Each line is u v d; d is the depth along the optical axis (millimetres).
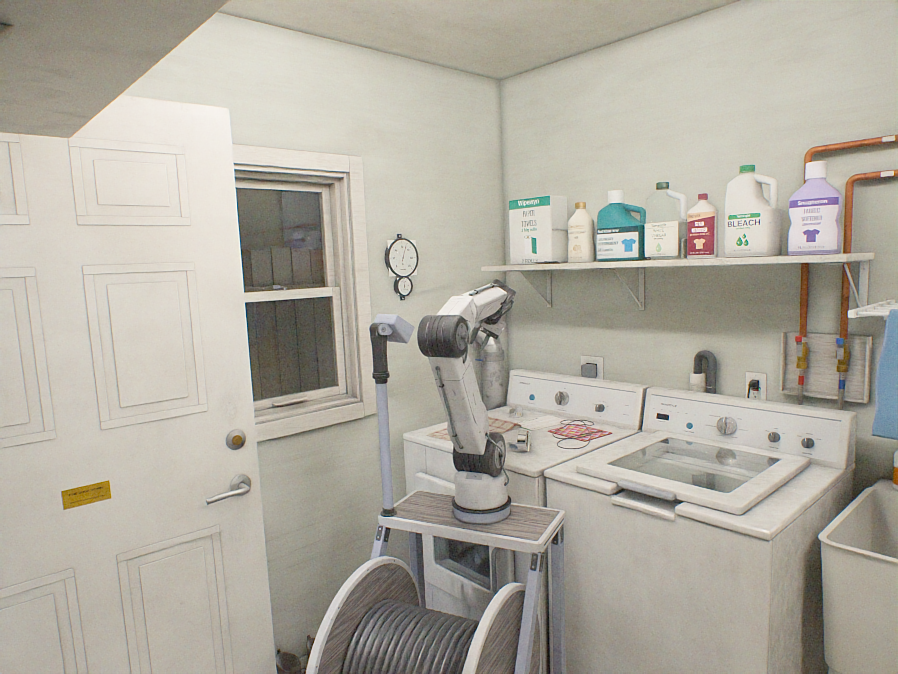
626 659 1808
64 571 1536
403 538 2698
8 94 439
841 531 1640
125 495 1619
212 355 1742
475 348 2914
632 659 1792
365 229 2438
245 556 1849
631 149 2447
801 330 2019
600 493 1810
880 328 1893
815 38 1929
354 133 2389
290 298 2309
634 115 2420
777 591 1510
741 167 1915
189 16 322
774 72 2029
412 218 2611
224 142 1720
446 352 1552
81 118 515
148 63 390
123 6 306
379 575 1758
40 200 1451
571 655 1967
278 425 2242
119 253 1569
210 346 1737
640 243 2246
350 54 2353
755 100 2083
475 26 2224
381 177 2489
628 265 2136
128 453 1617
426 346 1563
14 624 1473
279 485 2276
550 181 2759
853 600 1499
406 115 2552
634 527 1735
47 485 1502
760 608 1493
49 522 1510
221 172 1721
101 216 1534
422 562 2075
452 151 2736
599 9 2114
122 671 1644
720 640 1580
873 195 1866
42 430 1487
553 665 1868
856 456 1983
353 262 2427
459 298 1682
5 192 1406
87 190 1512
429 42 2366
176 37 349
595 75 2527
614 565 1801
